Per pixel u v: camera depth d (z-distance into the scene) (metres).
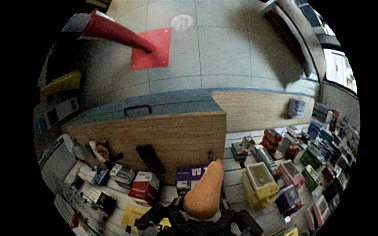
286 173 0.337
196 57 0.942
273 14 0.452
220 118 0.290
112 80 0.993
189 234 0.054
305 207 0.142
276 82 1.016
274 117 0.803
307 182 0.242
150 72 0.997
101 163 0.414
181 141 0.324
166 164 0.373
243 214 0.088
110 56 0.839
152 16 0.667
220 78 1.040
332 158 0.210
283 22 0.474
